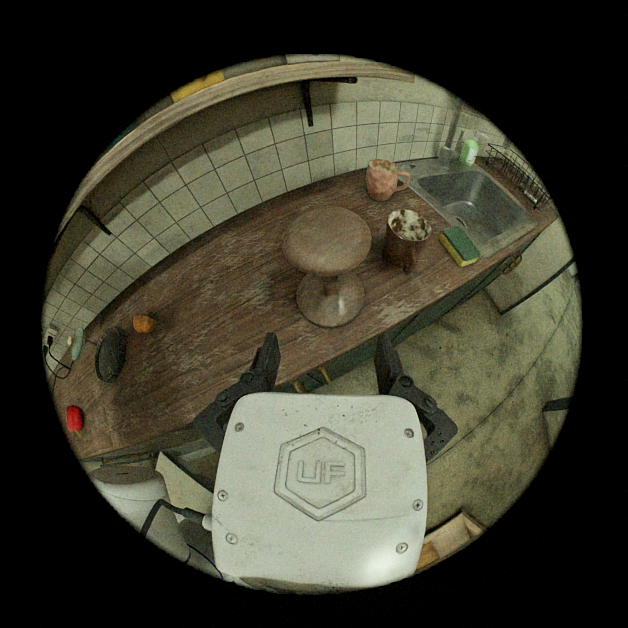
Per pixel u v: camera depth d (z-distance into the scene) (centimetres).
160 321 40.4
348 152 43.9
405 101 30.7
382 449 7.7
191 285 42.4
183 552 14.8
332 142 39.7
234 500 6.2
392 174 36.1
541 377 93.8
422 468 6.9
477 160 52.2
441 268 36.6
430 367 113.3
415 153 49.2
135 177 25.8
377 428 8.6
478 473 83.6
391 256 35.6
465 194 60.0
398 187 41.9
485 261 36.0
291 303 37.6
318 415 9.3
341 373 104.4
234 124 27.7
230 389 12.9
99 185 20.7
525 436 82.7
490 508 68.8
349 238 20.4
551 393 86.5
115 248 35.2
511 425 89.3
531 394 92.3
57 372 42.0
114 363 36.8
